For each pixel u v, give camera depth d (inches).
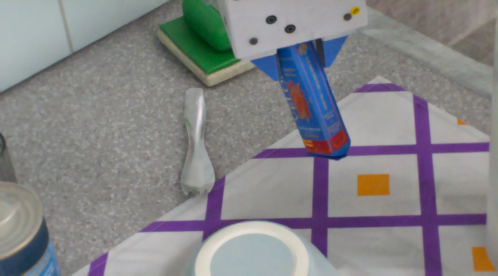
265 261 35.24
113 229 40.63
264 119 44.49
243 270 35.06
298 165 42.26
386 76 45.84
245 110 45.02
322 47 34.81
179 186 42.03
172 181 42.27
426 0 55.77
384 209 40.12
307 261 35.04
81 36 48.72
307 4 32.51
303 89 35.60
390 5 54.12
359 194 40.80
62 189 42.48
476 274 37.47
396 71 46.03
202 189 41.42
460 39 58.48
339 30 33.49
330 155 36.53
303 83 35.49
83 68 48.10
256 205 40.86
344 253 38.71
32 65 47.66
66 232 40.74
